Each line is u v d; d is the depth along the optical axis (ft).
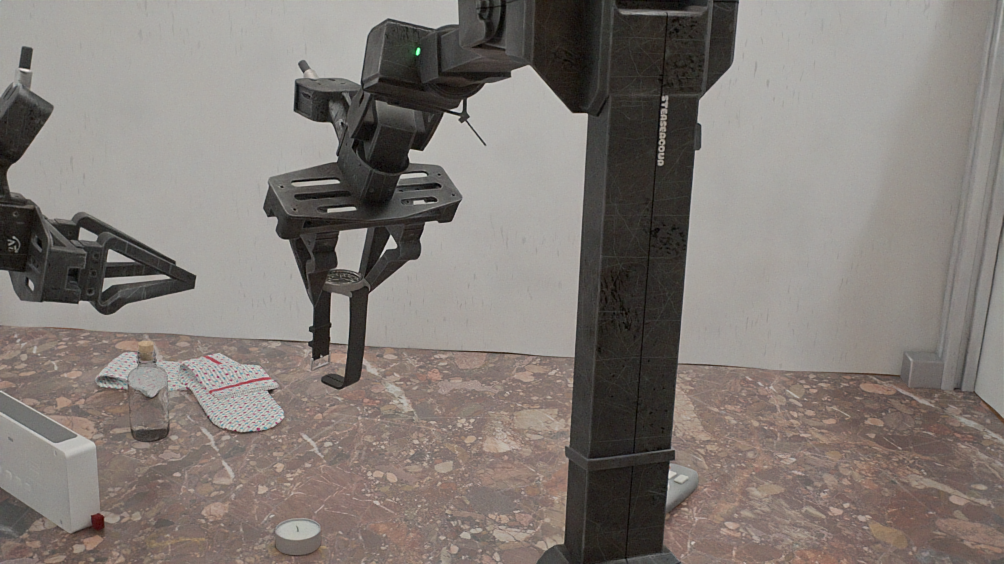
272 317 4.800
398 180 2.764
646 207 1.526
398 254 2.901
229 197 4.649
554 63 1.497
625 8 1.519
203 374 4.264
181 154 4.616
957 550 3.314
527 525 3.358
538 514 3.426
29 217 2.506
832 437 4.070
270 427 3.941
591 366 1.570
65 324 4.855
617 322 1.557
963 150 4.445
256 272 4.740
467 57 1.993
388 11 4.410
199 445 3.791
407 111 2.697
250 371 4.342
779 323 4.664
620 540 1.656
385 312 4.751
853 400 4.423
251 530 3.261
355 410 4.130
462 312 4.741
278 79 4.514
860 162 4.470
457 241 4.653
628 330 1.567
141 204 4.680
